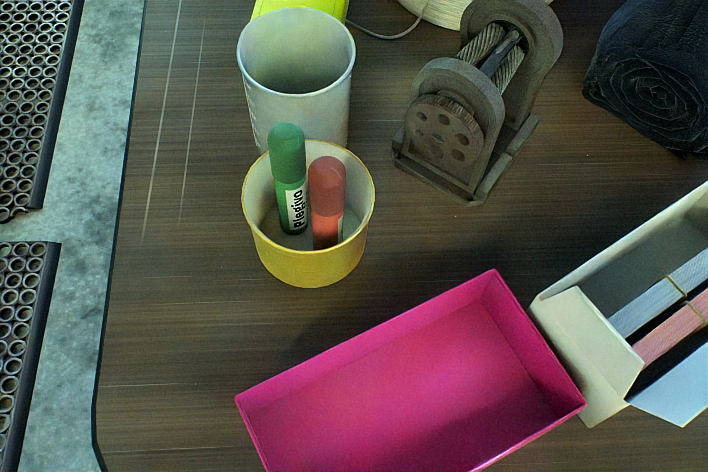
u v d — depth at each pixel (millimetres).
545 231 465
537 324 392
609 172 489
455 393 407
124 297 433
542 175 486
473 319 429
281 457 386
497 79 422
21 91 1419
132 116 500
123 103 1424
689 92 452
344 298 437
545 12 410
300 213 429
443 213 469
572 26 555
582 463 394
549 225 467
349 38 414
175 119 499
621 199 479
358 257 435
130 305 431
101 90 1438
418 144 442
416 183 480
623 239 396
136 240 452
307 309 433
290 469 383
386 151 492
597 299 438
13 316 1187
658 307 380
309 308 433
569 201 477
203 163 482
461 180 468
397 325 395
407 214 468
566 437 400
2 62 1451
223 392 407
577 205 475
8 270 1229
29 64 1453
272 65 457
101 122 1400
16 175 1321
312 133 429
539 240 461
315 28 434
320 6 505
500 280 396
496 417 401
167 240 453
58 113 1402
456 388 408
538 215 470
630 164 493
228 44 535
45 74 1439
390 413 400
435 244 458
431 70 397
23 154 1346
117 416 398
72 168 1345
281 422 395
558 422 358
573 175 487
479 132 405
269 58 450
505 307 403
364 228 406
